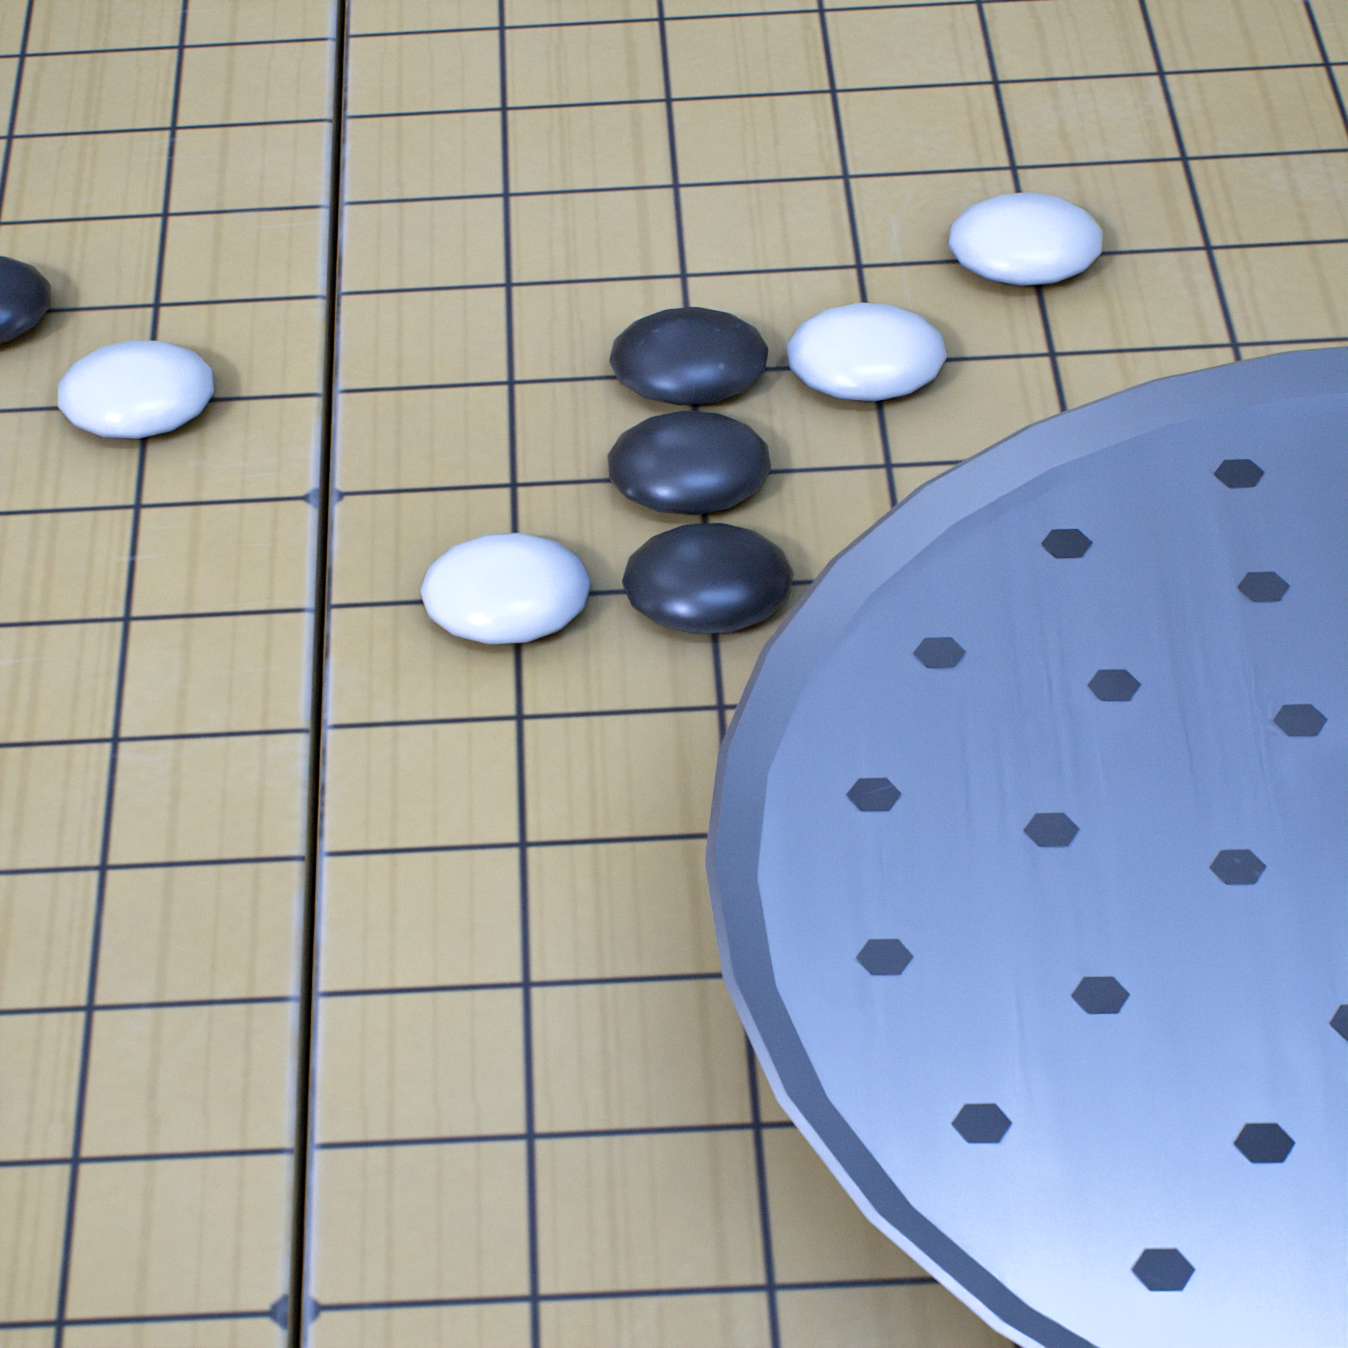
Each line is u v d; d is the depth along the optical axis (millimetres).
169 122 366
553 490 320
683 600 299
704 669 301
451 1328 253
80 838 291
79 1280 257
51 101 370
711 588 299
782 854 251
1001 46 368
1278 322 332
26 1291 257
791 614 263
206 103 369
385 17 379
